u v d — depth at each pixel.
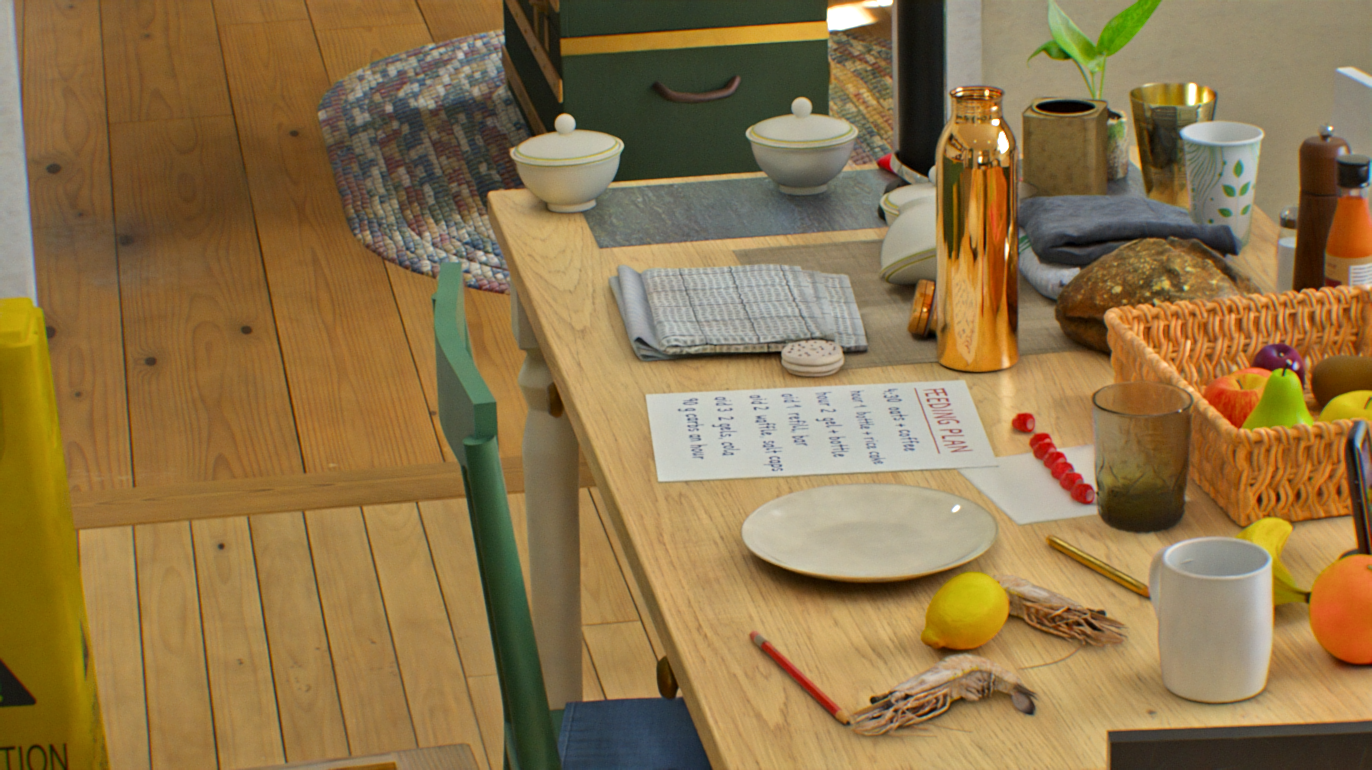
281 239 6.394
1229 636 2.614
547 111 6.619
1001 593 2.730
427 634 4.749
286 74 7.468
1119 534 2.947
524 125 7.031
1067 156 3.726
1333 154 3.372
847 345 3.370
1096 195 3.605
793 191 3.856
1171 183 3.719
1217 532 2.945
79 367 5.781
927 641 2.723
